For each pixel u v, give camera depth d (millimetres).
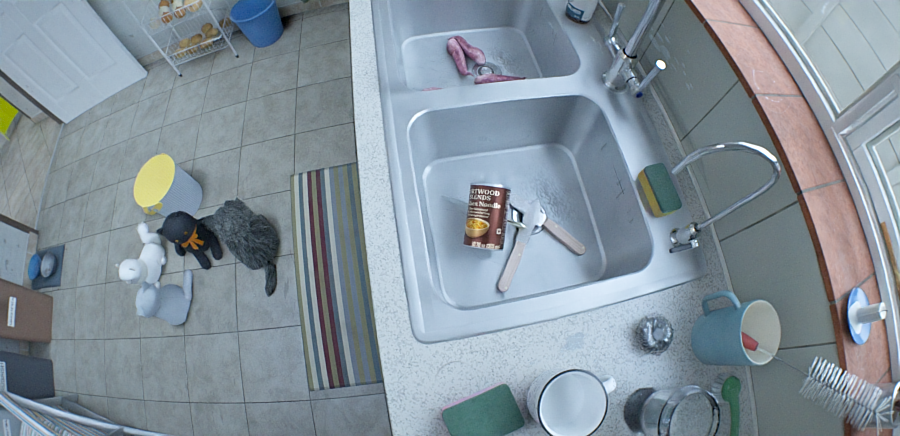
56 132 1802
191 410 1221
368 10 711
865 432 204
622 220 605
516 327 487
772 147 369
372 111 614
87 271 1429
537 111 659
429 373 469
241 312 1374
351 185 1553
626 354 469
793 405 332
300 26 1937
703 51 460
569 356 472
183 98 1789
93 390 1211
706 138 508
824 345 290
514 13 851
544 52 795
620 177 593
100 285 1405
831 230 303
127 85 1859
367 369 1295
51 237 1502
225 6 1775
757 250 425
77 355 1267
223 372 1286
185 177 1430
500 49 868
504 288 651
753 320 406
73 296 1378
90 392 1206
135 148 1684
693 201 548
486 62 850
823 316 296
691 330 474
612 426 434
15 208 1590
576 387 451
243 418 1222
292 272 1432
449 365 473
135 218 1531
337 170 1580
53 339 1287
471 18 856
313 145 1636
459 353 478
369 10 711
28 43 1125
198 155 1643
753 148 278
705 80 476
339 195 1538
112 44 1529
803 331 331
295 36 1906
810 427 289
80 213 1552
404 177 566
